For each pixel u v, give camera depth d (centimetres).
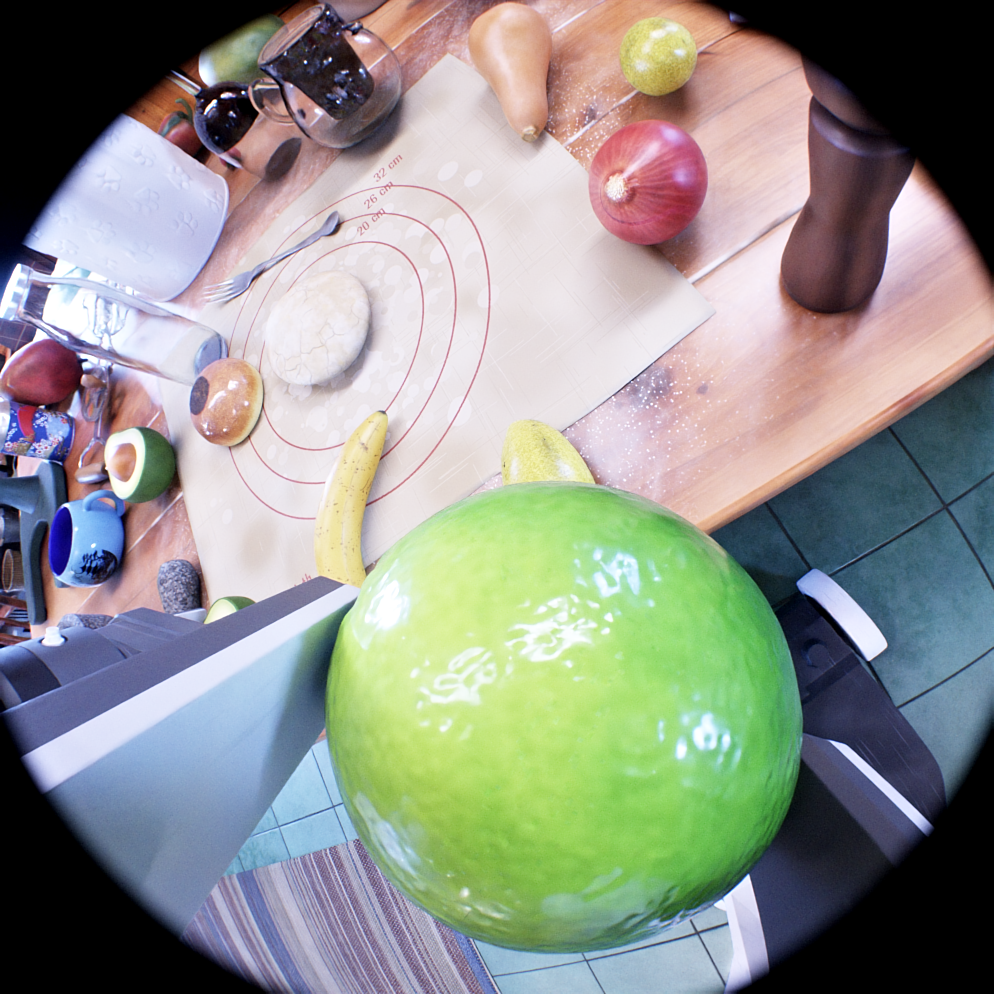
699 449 27.5
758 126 27.8
